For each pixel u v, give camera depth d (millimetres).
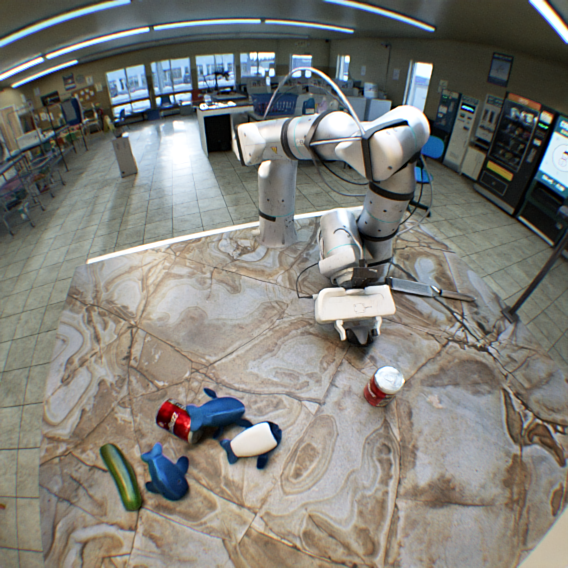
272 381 585
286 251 920
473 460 422
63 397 509
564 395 483
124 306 730
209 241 959
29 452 1012
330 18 3767
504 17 1417
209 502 393
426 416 511
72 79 5845
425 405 530
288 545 339
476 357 611
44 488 344
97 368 579
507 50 2477
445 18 2240
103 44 3975
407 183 496
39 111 5977
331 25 4418
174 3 2410
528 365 574
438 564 278
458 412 508
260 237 944
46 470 374
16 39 1560
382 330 686
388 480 420
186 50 6751
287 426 510
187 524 357
